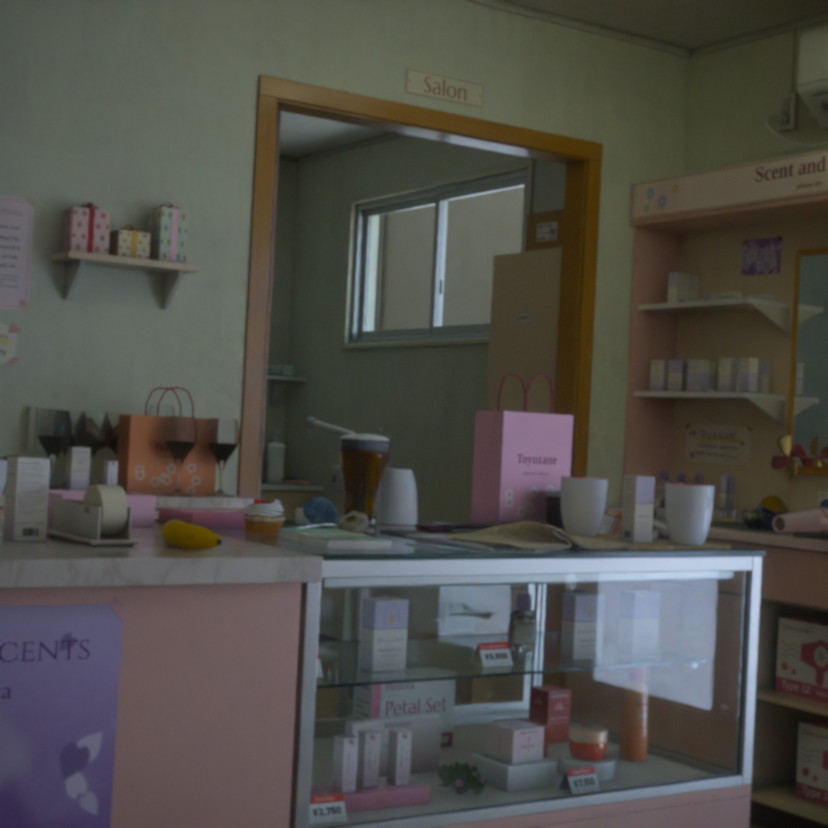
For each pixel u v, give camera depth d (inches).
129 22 153.12
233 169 160.24
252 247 161.24
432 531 95.75
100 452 152.11
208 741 73.15
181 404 157.21
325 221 283.28
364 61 169.54
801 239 179.55
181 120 156.65
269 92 162.07
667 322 196.43
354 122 172.22
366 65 169.70
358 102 168.62
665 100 196.50
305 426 286.00
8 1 145.85
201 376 158.49
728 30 188.34
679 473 189.66
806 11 178.52
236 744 74.04
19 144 146.72
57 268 149.17
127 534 75.69
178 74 156.36
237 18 160.21
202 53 157.91
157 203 155.25
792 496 178.72
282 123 260.55
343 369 274.53
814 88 169.20
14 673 67.43
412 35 173.26
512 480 104.32
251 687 74.47
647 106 194.68
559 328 191.47
